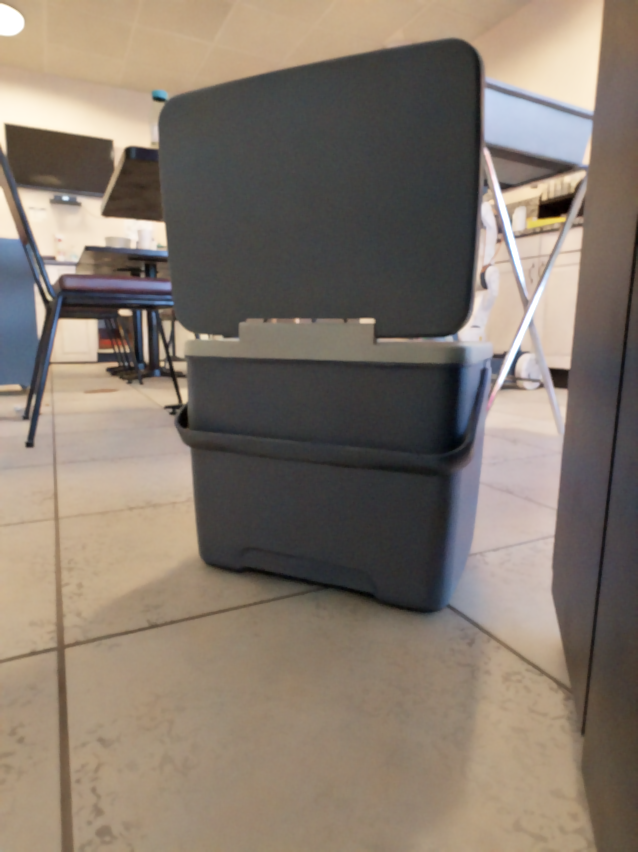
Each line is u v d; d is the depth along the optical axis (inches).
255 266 22.83
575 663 14.96
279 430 23.93
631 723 9.38
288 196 21.46
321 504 23.69
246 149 21.74
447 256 19.65
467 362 20.81
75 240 201.39
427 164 19.13
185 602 23.92
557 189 133.30
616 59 14.94
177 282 24.79
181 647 20.52
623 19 14.33
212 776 14.59
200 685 18.33
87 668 19.20
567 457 19.10
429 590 22.55
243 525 25.71
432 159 19.03
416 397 21.26
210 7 149.55
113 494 39.54
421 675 18.97
